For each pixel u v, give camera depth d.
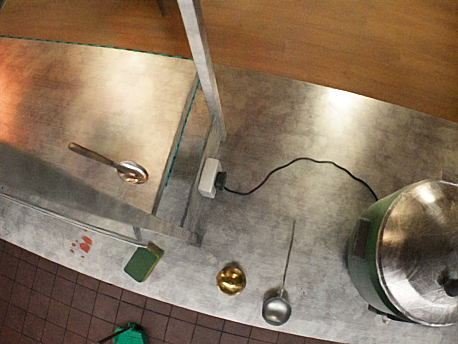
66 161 0.603
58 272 1.785
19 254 1.812
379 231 0.644
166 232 0.601
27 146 0.613
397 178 0.990
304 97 1.066
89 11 2.297
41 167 0.219
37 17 2.313
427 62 2.122
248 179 0.998
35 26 2.287
